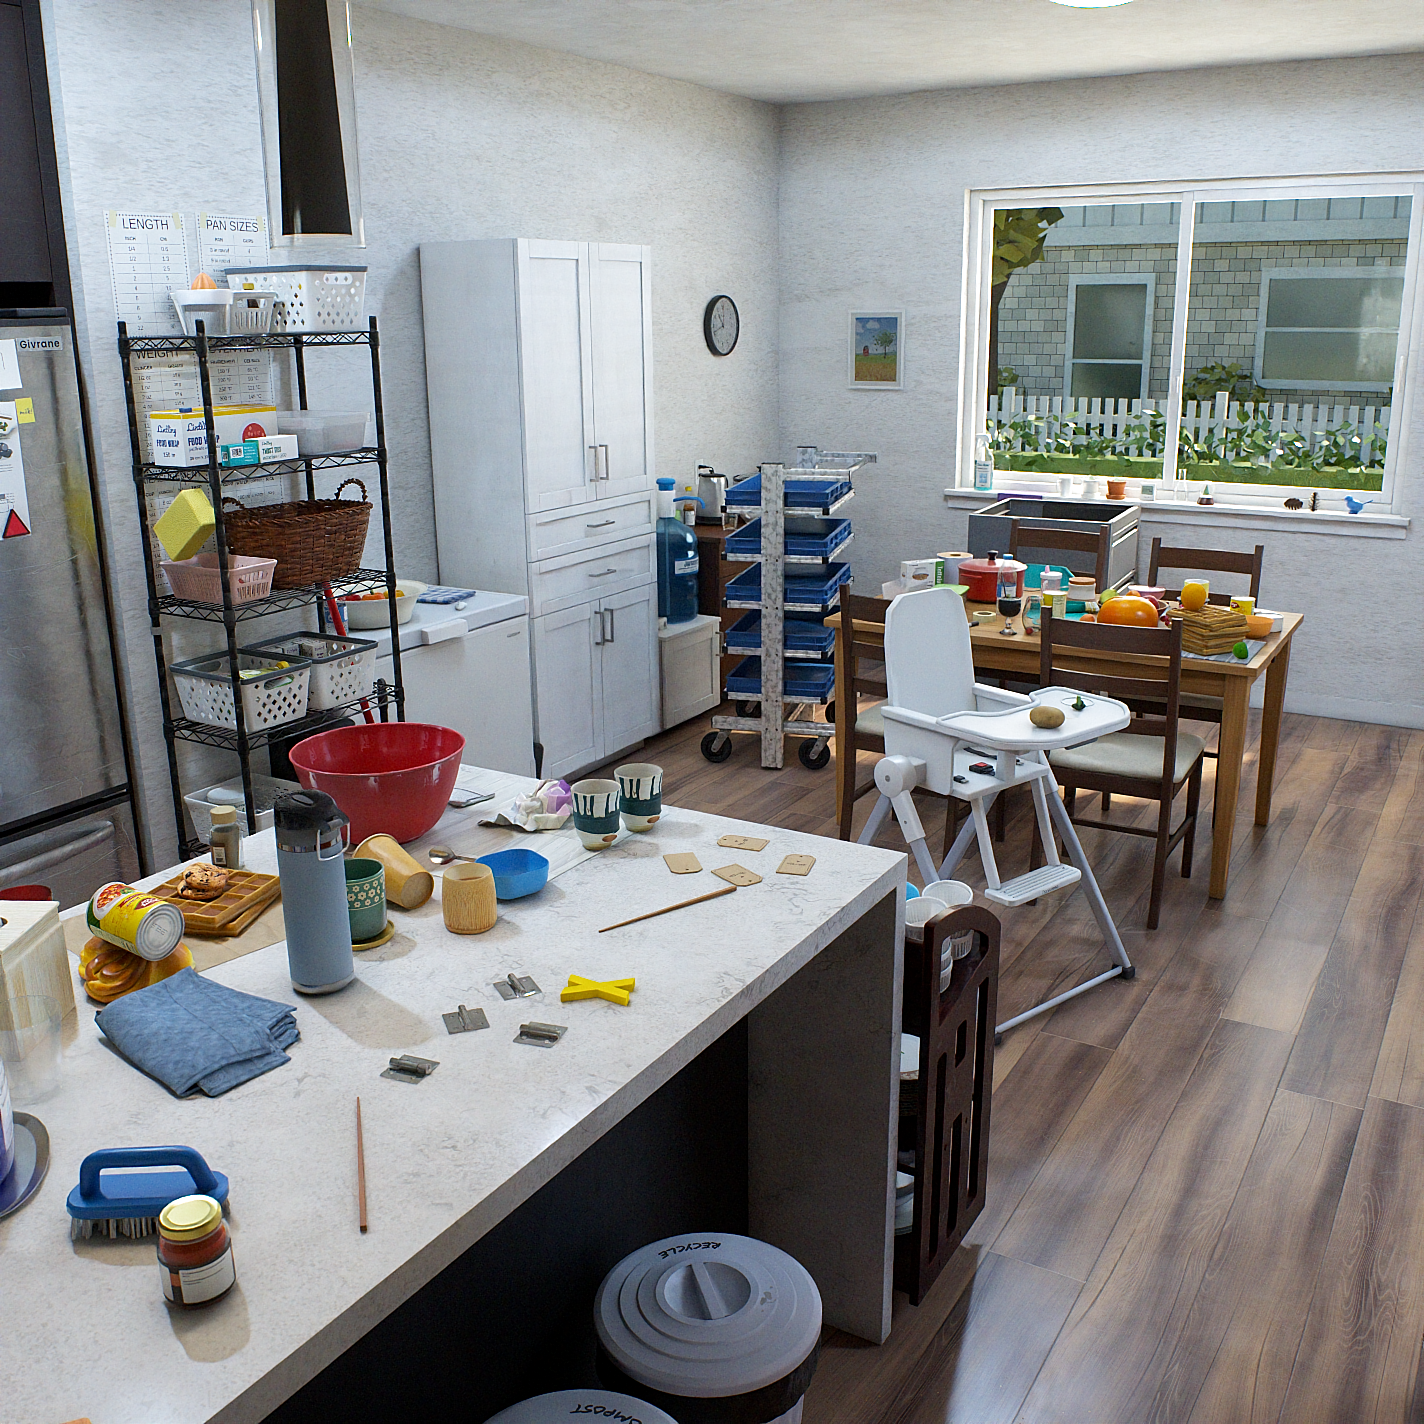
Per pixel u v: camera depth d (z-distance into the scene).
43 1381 1.106
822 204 6.758
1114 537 5.736
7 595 2.865
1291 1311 2.471
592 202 5.592
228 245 3.260
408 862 2.009
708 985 1.772
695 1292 1.986
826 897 2.033
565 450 4.944
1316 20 4.745
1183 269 6.049
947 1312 2.492
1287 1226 2.706
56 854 2.988
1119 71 5.814
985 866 3.533
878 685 4.354
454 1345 1.786
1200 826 4.829
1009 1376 2.335
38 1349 1.142
